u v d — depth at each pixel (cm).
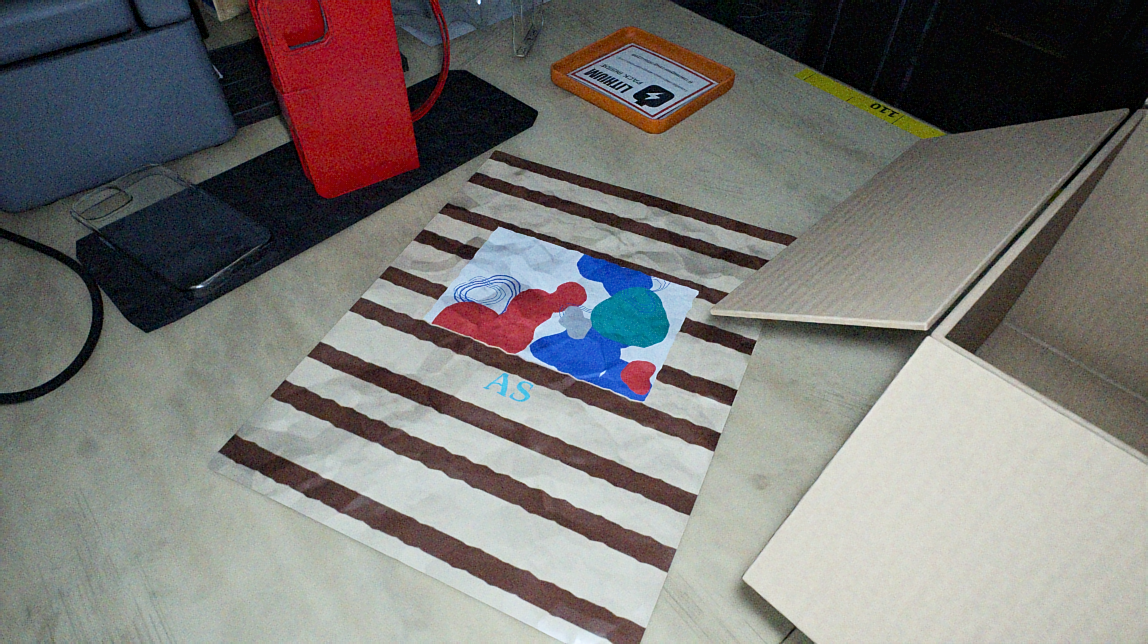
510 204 54.9
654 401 42.8
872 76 96.2
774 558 25.2
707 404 42.5
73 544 36.6
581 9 77.1
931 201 35.3
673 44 69.0
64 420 41.6
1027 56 249.3
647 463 40.0
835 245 35.3
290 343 45.7
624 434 41.2
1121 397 43.0
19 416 41.8
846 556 24.3
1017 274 34.1
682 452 40.4
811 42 106.0
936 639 22.7
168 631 33.8
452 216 53.8
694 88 65.1
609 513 37.9
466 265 50.4
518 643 33.6
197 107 55.9
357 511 37.8
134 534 37.0
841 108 64.6
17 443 40.6
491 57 70.0
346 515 37.6
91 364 44.4
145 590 35.1
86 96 50.8
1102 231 39.7
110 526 37.3
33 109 49.3
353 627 34.0
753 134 61.7
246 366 44.4
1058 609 21.6
